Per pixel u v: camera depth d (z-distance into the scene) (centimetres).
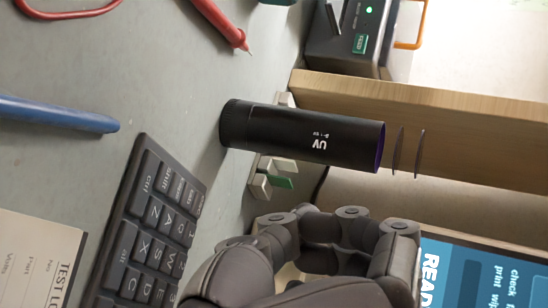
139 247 35.3
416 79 86.4
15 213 24.8
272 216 28.0
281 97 56.8
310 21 64.5
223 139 46.0
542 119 53.5
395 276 21.6
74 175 29.6
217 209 48.2
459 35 86.8
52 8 26.1
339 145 42.8
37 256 26.6
